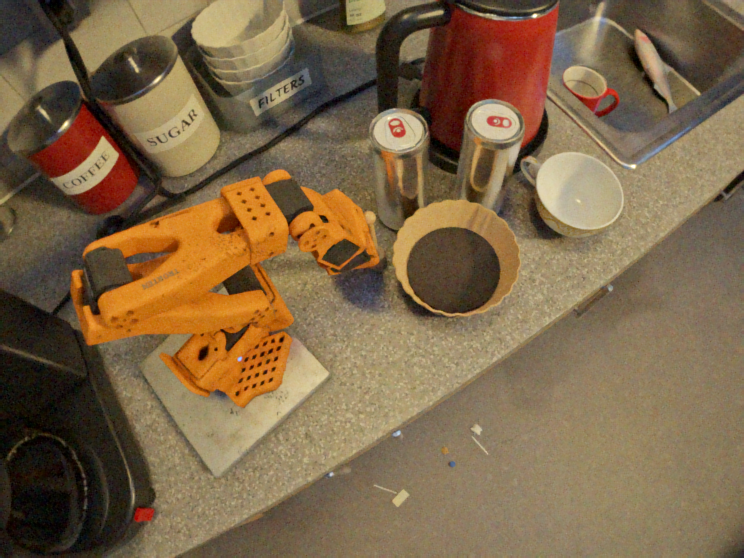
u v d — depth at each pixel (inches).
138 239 10.76
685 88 30.81
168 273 10.22
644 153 20.67
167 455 17.30
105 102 16.93
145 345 19.22
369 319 18.82
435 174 21.23
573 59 32.48
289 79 21.78
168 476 16.97
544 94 17.96
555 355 52.56
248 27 22.66
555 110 22.24
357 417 17.35
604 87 26.46
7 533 10.38
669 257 55.83
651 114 29.92
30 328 14.52
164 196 22.23
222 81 21.74
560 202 19.84
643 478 45.98
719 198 58.56
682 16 27.93
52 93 17.60
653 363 50.88
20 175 23.22
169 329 11.75
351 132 22.63
